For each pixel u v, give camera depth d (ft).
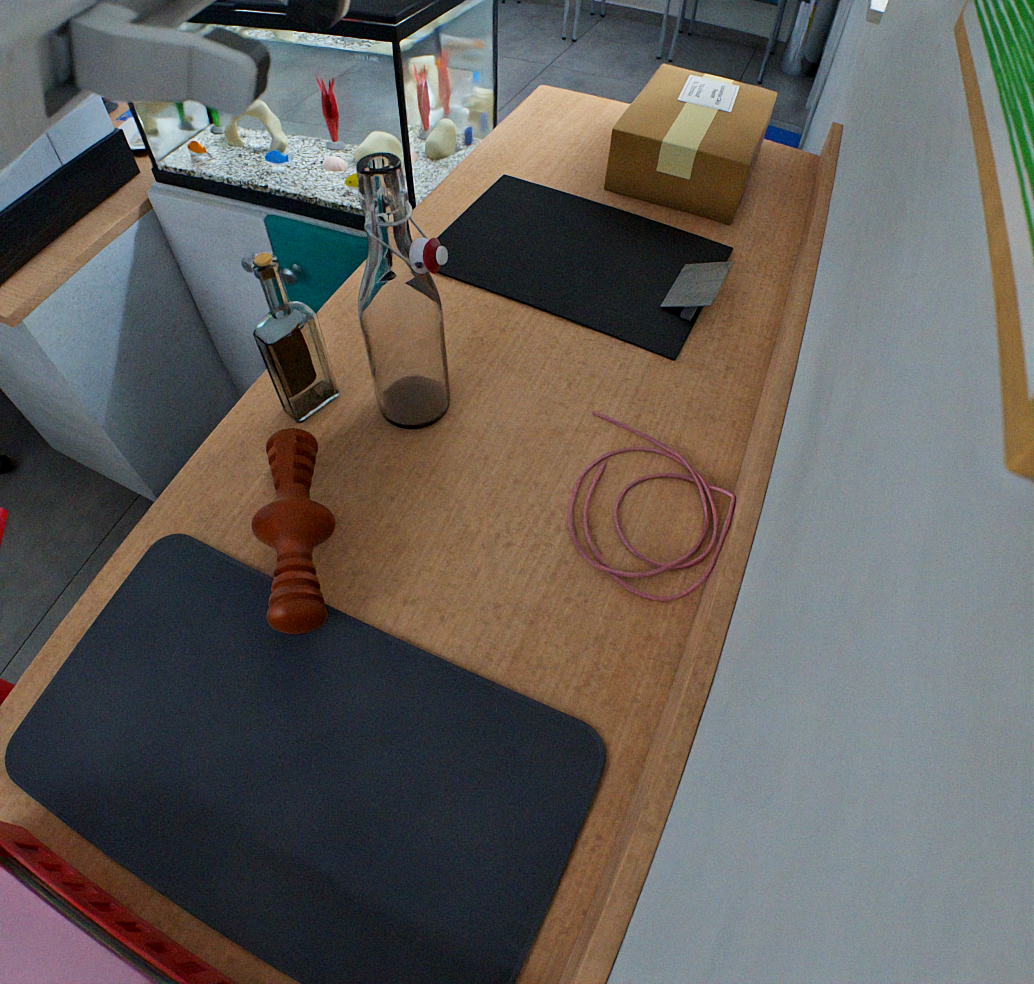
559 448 1.993
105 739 1.475
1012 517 0.456
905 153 1.280
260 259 1.585
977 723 0.401
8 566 4.925
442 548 1.802
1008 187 0.542
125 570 1.746
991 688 0.402
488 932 1.274
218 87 0.526
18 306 3.164
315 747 1.490
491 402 2.091
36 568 4.924
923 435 0.710
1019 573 0.420
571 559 1.786
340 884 1.322
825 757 0.639
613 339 2.256
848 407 1.122
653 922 0.986
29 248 3.334
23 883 1.202
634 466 1.959
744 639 1.267
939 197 0.929
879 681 0.589
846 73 3.689
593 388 2.128
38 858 1.202
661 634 1.667
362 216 3.251
